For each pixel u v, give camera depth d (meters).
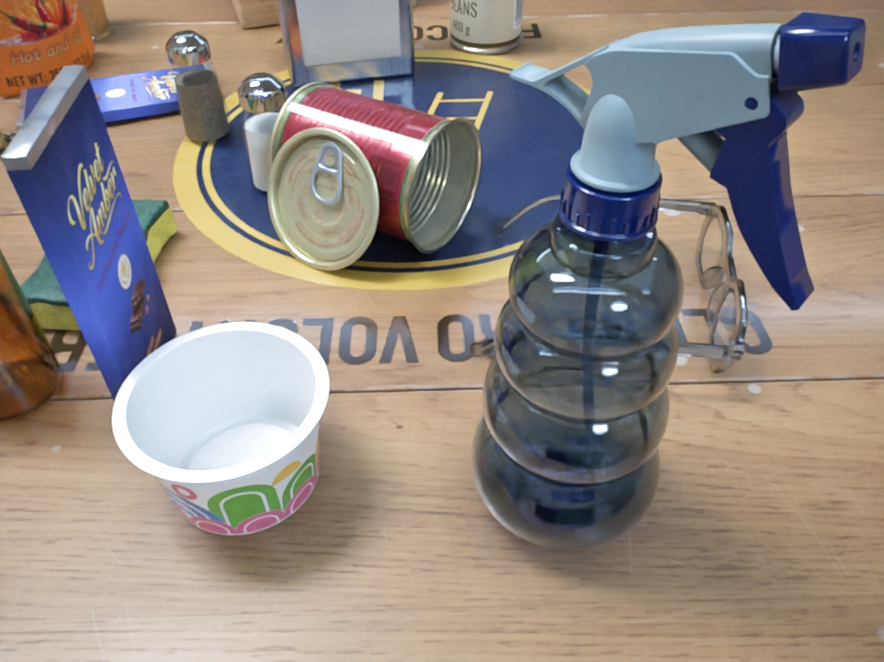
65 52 0.693
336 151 0.464
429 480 0.366
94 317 0.324
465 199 0.518
